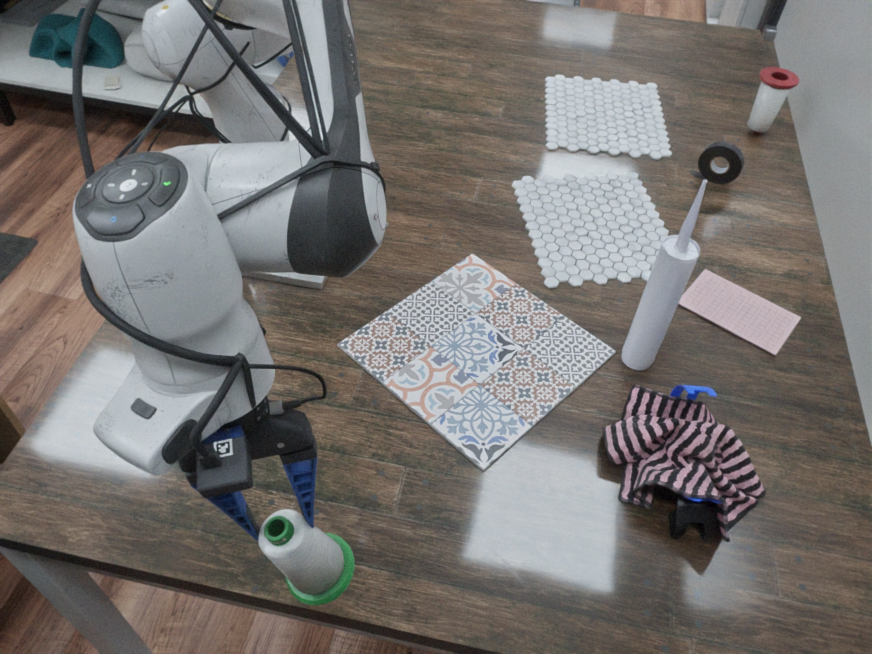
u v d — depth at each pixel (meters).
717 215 1.312
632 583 0.841
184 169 0.426
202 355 0.454
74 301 2.293
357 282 1.162
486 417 0.986
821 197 1.313
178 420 0.473
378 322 1.098
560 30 1.786
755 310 1.147
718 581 0.847
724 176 1.358
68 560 0.861
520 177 1.369
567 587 0.835
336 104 0.502
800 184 1.386
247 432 0.541
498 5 1.869
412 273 1.181
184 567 0.835
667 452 0.918
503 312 1.121
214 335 0.463
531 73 1.637
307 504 0.661
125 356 1.042
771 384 1.050
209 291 0.441
